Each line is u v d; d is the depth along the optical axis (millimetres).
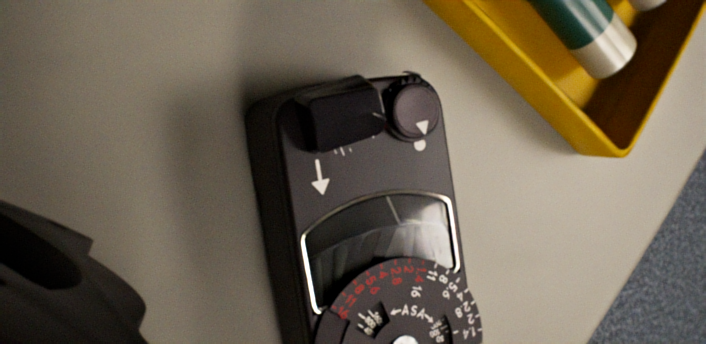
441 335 169
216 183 171
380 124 156
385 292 162
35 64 154
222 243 172
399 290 163
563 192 208
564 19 187
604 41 189
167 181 166
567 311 210
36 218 145
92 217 160
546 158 205
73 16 157
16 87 153
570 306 210
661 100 221
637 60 213
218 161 171
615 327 1362
